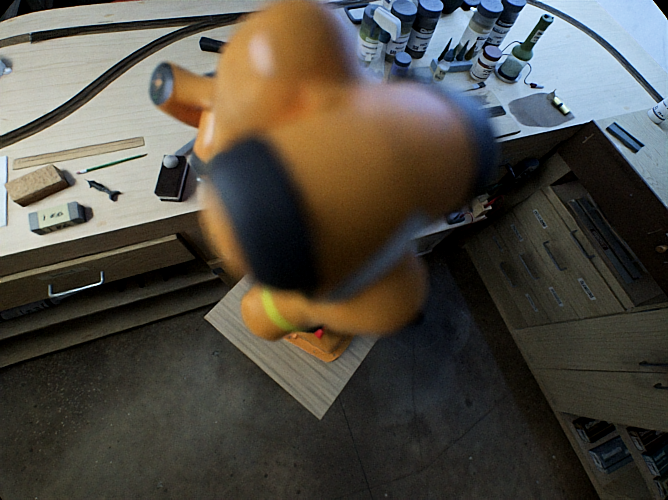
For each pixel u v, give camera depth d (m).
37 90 0.819
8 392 1.407
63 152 0.751
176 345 1.565
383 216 0.163
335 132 0.155
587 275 1.203
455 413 1.594
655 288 1.143
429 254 1.939
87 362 1.490
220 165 0.146
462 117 0.186
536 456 1.560
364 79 0.203
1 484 1.269
